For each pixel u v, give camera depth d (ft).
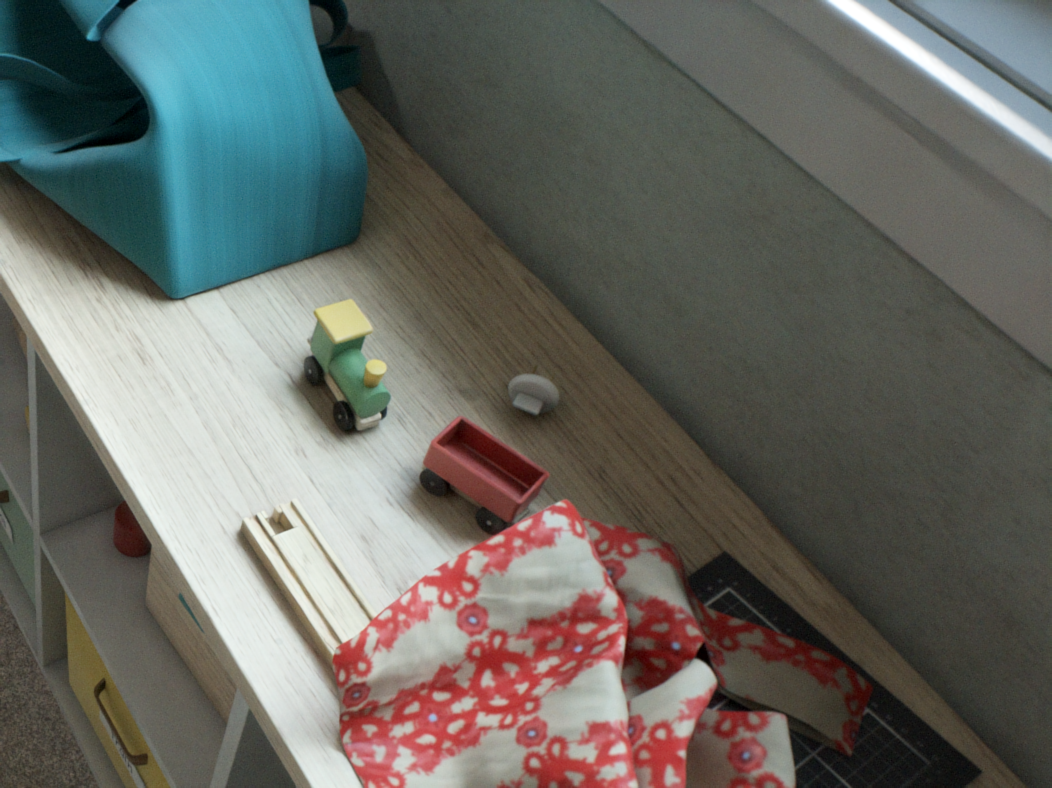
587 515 2.495
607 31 2.503
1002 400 2.009
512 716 2.113
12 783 4.328
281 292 2.863
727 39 2.202
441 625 2.171
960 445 2.105
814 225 2.218
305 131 2.691
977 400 2.049
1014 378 1.978
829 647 2.309
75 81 3.098
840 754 2.184
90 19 2.797
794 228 2.258
